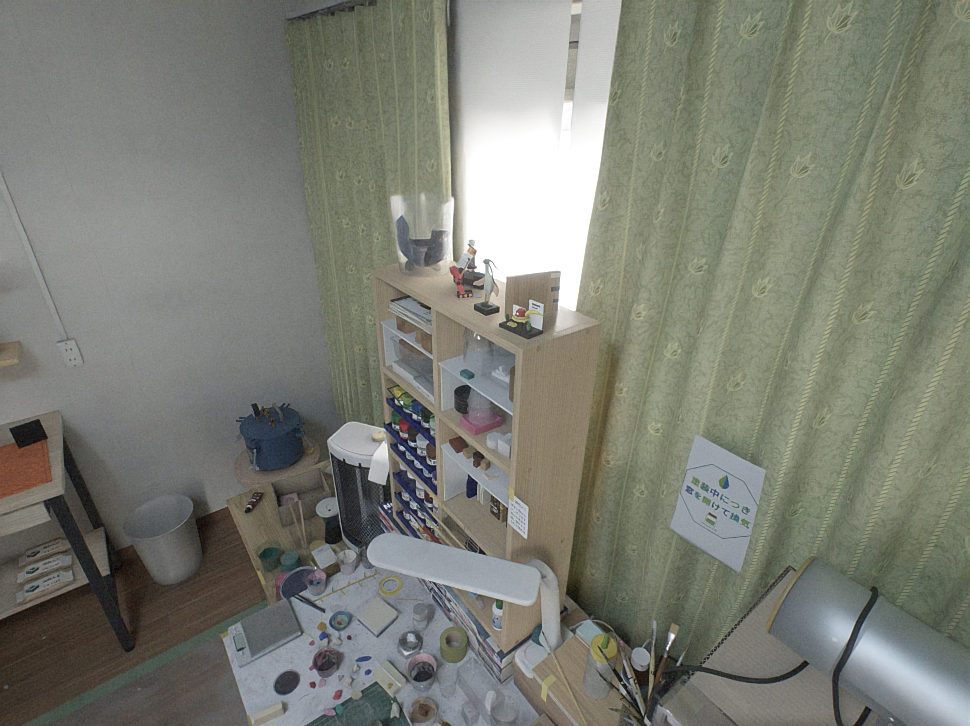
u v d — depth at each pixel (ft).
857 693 1.591
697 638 3.335
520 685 3.243
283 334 7.133
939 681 1.448
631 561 3.669
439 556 2.721
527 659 3.140
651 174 2.718
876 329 2.087
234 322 6.659
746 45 2.165
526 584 2.569
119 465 6.453
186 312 6.260
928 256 1.897
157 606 6.314
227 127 5.793
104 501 6.506
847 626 1.607
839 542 2.275
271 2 5.605
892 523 2.098
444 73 3.682
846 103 1.956
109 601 5.429
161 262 5.896
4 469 4.857
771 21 2.062
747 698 1.758
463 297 2.736
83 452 6.145
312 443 6.637
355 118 5.006
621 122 2.650
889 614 1.603
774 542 2.575
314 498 5.216
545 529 2.909
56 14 4.648
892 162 1.825
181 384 6.545
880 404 2.135
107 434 6.232
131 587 6.552
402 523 4.084
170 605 6.330
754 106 2.211
